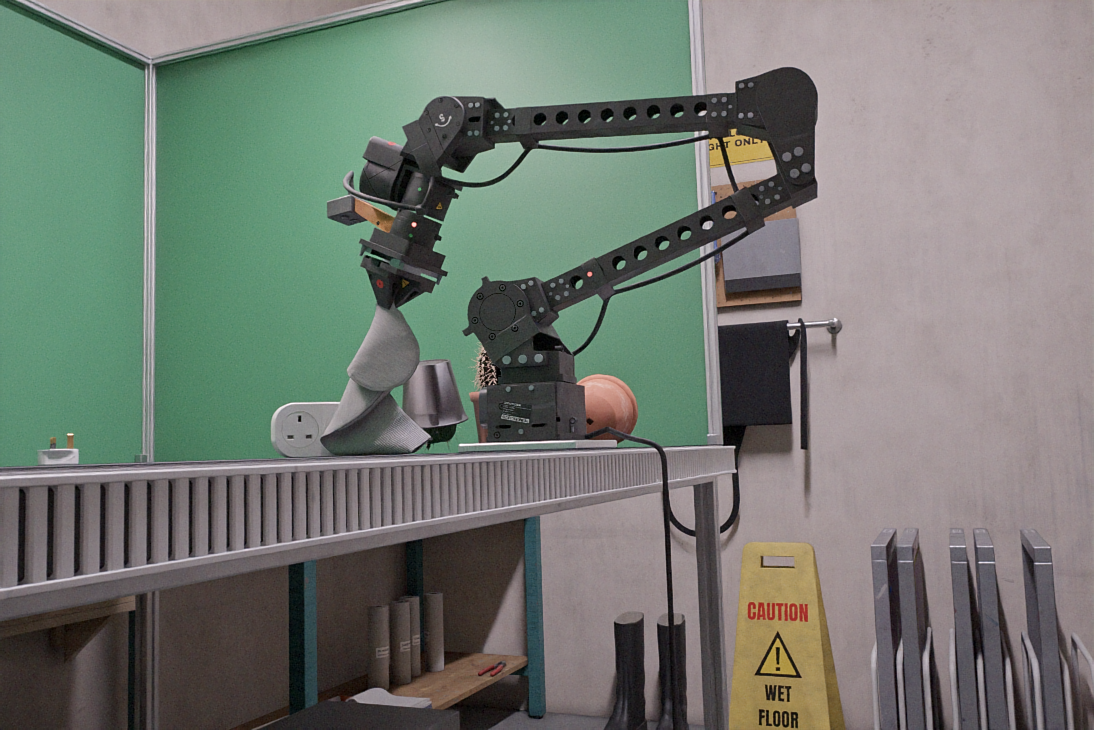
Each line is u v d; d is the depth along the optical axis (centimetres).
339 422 115.9
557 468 85.7
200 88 218.5
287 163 207.7
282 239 206.7
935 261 296.7
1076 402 278.9
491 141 117.0
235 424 207.9
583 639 332.5
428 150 114.1
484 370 161.6
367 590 337.8
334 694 289.3
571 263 180.8
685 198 173.3
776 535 309.5
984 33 295.9
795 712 270.9
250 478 47.5
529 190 185.3
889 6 307.6
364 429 117.5
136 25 255.5
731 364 308.9
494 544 348.3
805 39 317.4
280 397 203.9
